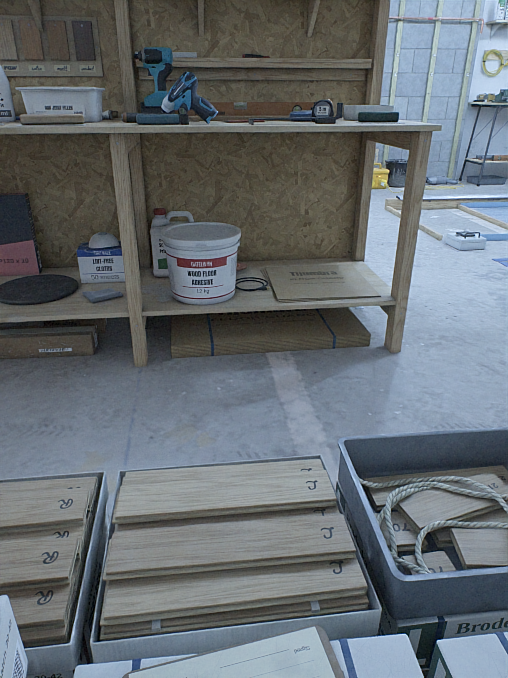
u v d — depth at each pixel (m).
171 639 0.642
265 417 1.611
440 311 2.400
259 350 2.005
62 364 1.926
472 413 1.632
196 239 1.791
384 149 5.651
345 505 0.920
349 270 2.227
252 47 2.015
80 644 0.672
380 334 2.169
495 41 5.473
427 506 0.859
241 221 2.311
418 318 2.325
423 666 0.753
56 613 0.650
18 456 1.437
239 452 1.454
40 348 1.954
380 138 1.999
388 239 3.591
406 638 0.574
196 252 1.775
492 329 2.216
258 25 1.985
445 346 2.066
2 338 1.925
